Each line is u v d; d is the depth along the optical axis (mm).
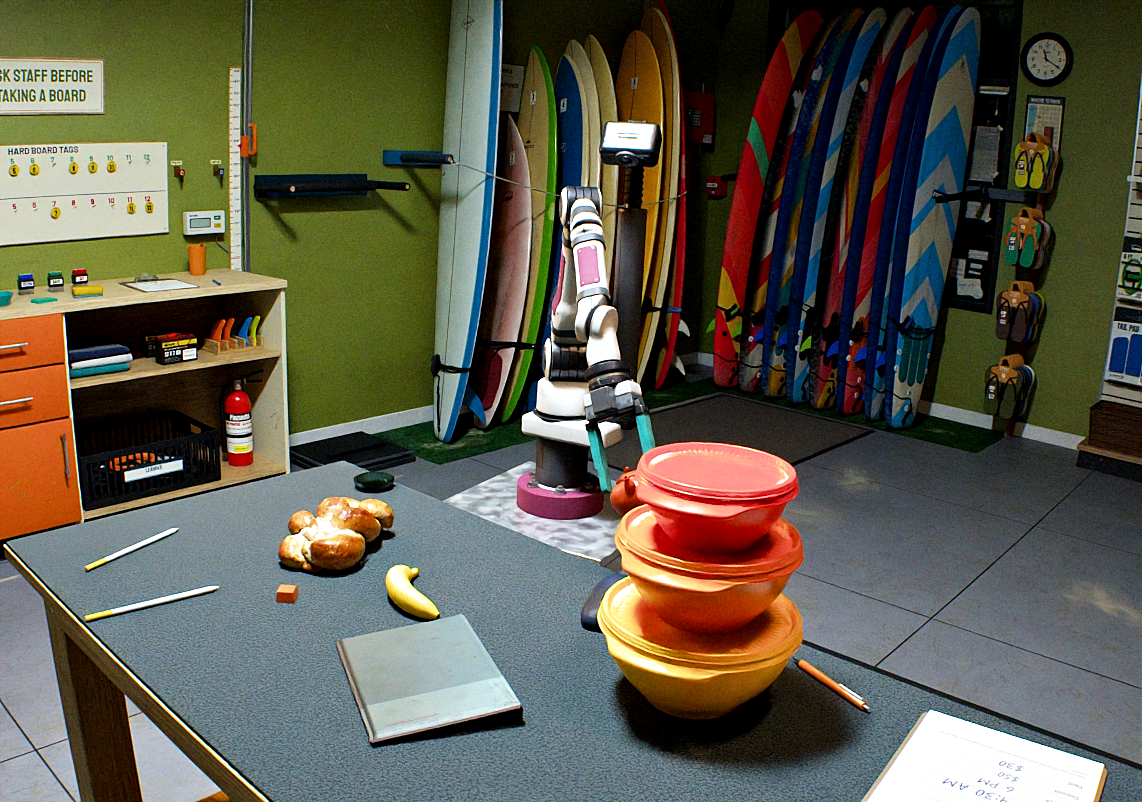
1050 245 5113
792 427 5370
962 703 2599
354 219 4543
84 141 3494
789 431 5286
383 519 1554
